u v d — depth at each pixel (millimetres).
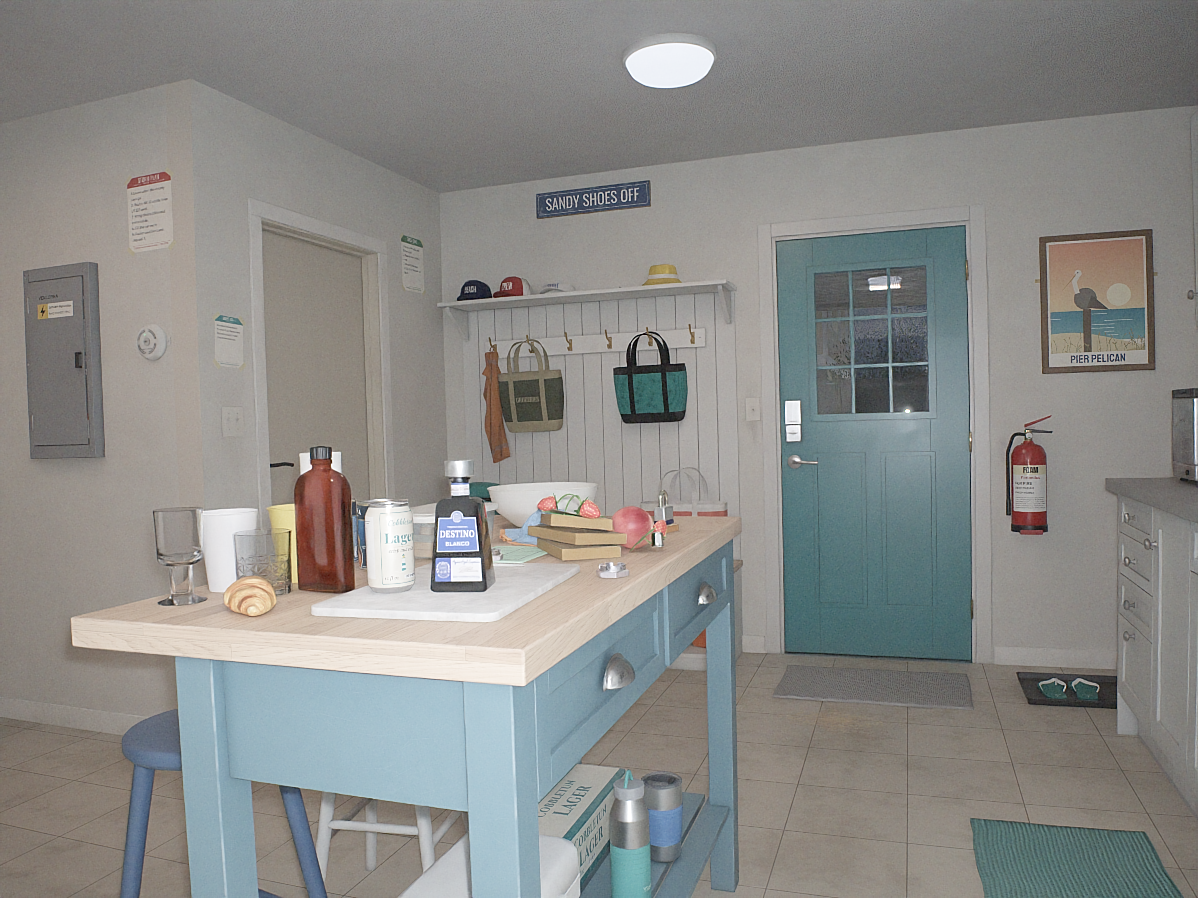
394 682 1020
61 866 2310
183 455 3206
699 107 3624
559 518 1524
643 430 4506
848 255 4153
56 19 2613
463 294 4505
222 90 3254
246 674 1091
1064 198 3832
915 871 2192
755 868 2245
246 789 1137
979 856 2229
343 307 4133
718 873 2140
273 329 3666
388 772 1028
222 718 1100
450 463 1205
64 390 3327
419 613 1088
